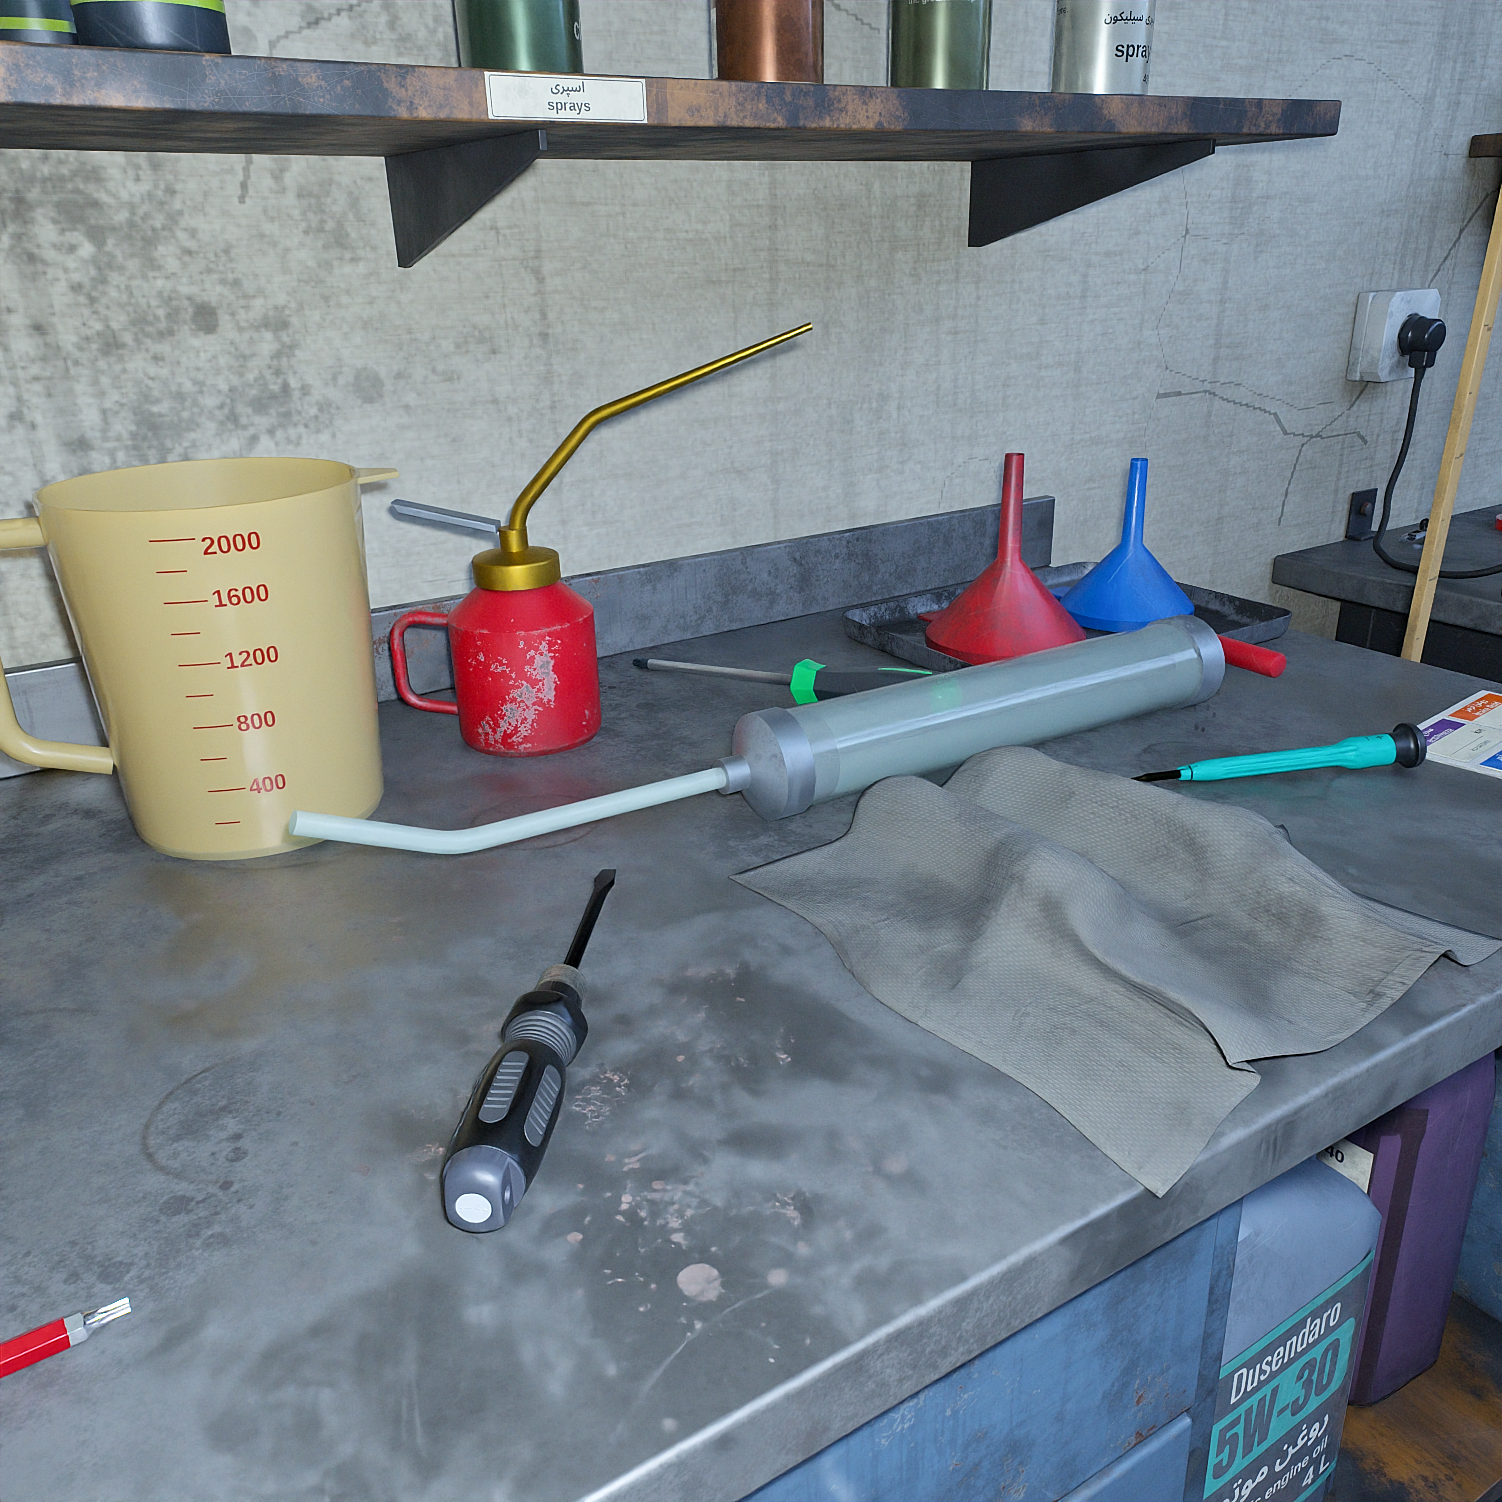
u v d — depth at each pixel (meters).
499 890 0.583
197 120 0.514
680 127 0.587
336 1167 0.412
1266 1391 0.656
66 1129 0.434
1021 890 0.518
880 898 0.565
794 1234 0.379
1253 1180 0.430
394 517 0.825
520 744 0.727
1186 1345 0.481
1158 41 1.045
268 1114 0.438
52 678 0.716
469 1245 0.379
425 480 0.829
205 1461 0.316
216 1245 0.382
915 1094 0.439
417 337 0.799
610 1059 0.461
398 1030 0.482
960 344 1.030
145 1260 0.378
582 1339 0.346
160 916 0.569
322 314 0.766
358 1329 0.351
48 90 0.458
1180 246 1.128
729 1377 0.333
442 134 0.599
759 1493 0.367
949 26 0.796
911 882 0.577
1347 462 1.354
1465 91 1.270
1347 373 1.303
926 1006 0.486
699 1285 0.362
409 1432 0.321
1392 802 0.648
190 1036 0.482
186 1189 0.405
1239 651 0.782
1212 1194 0.418
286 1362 0.342
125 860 0.621
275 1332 0.351
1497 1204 0.866
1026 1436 0.438
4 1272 0.375
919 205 0.969
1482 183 1.329
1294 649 0.881
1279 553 1.339
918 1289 0.359
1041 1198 0.391
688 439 0.923
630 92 0.568
